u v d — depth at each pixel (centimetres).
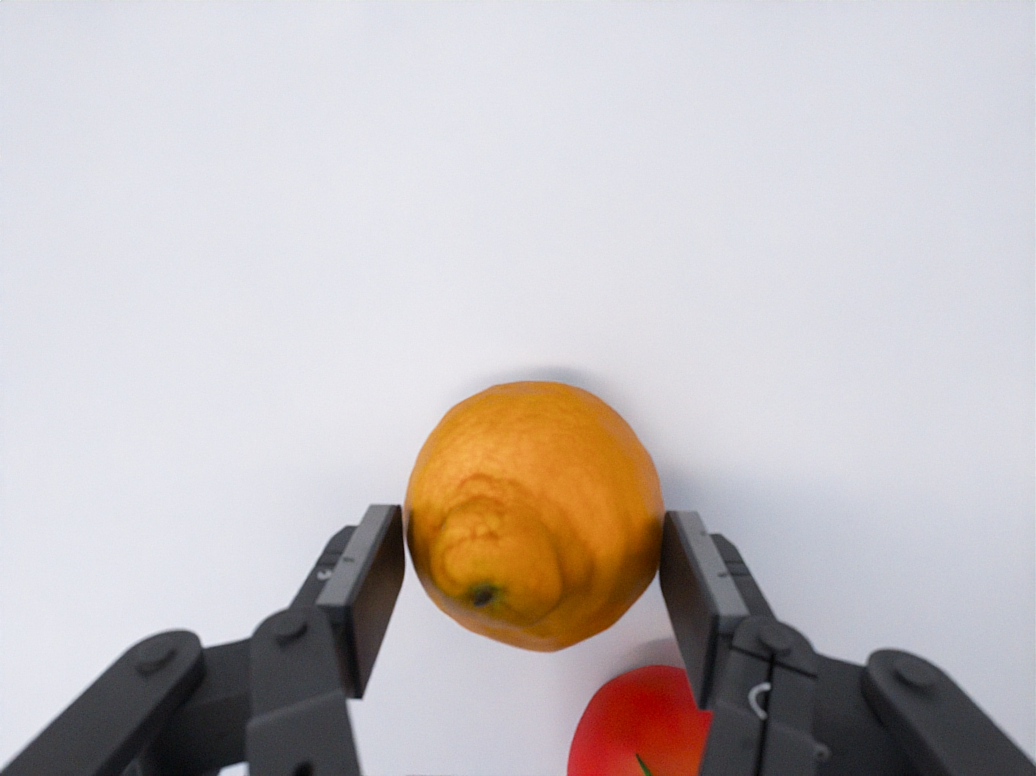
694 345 17.9
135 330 20.1
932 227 17.1
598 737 14.5
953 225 17.1
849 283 17.4
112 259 20.2
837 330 17.4
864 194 17.4
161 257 20.0
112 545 20.1
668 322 18.0
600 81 18.4
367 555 11.1
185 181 20.0
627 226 18.2
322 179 19.4
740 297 17.7
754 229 17.7
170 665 8.3
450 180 18.9
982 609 16.8
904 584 17.1
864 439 17.3
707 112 18.0
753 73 17.8
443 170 18.9
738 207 17.8
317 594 10.6
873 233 17.3
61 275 20.5
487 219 18.7
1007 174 16.9
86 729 7.3
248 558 19.5
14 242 20.7
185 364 19.9
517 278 18.6
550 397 13.7
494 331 18.6
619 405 18.1
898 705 7.8
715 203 17.9
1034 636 16.6
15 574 20.5
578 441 12.6
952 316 17.0
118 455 20.1
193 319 19.8
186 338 19.9
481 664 18.5
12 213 20.7
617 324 18.2
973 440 16.9
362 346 19.1
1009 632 16.7
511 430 12.7
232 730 8.6
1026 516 16.7
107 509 20.1
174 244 20.0
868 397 17.3
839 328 17.4
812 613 17.4
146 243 20.1
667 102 18.1
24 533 20.5
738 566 11.5
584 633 12.7
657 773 13.5
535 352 18.5
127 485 20.0
